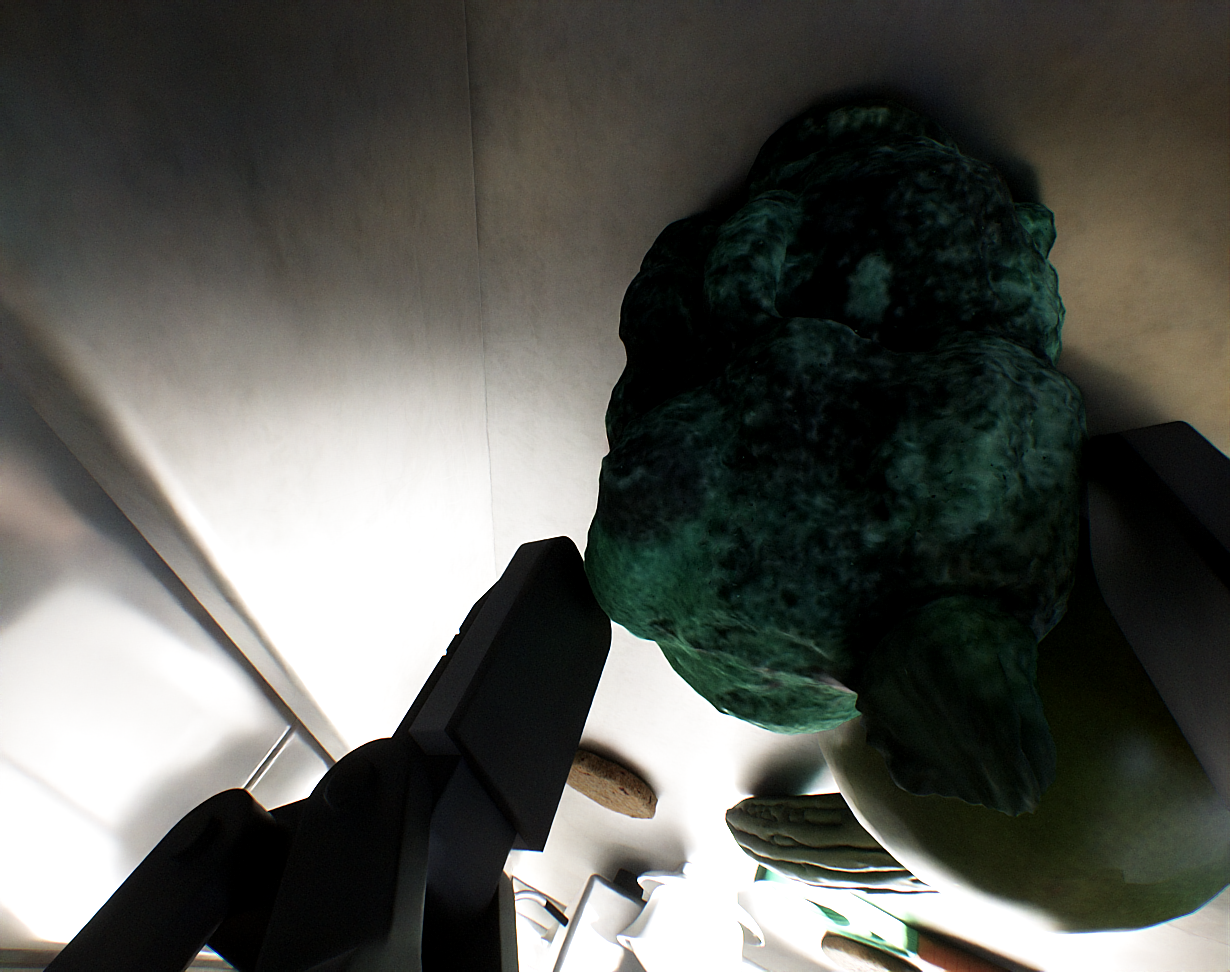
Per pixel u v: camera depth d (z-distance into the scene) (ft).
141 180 0.228
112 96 0.209
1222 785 0.167
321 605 0.461
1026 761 0.174
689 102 0.342
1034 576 0.197
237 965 0.209
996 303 0.244
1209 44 0.247
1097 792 0.290
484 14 0.356
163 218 0.241
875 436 0.222
